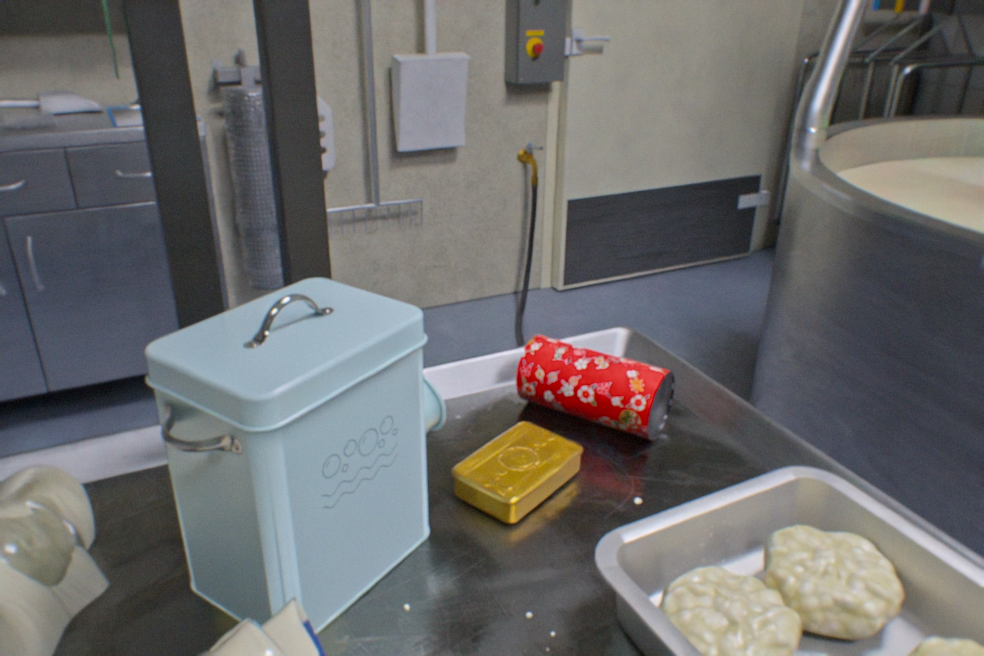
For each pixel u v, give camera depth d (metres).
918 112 3.950
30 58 2.343
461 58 2.774
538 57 2.924
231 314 0.632
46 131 2.086
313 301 0.620
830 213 1.690
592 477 0.821
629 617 0.614
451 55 2.788
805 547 0.655
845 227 1.641
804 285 1.816
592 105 3.148
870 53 3.680
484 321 3.169
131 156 2.175
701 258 3.729
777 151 3.779
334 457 0.591
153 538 0.729
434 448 0.866
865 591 0.611
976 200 2.043
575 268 3.427
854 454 1.694
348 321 0.622
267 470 0.542
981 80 3.641
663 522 0.657
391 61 2.813
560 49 2.950
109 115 2.284
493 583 0.681
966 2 3.205
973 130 2.460
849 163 2.337
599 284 3.540
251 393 0.519
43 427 2.430
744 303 3.359
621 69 3.142
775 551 0.655
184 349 0.576
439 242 3.181
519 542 0.729
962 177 2.260
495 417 0.926
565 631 0.634
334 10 2.662
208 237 0.844
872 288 1.582
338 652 0.612
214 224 2.345
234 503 0.575
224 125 2.652
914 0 3.401
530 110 3.128
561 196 3.268
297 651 0.459
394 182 2.997
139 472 0.821
